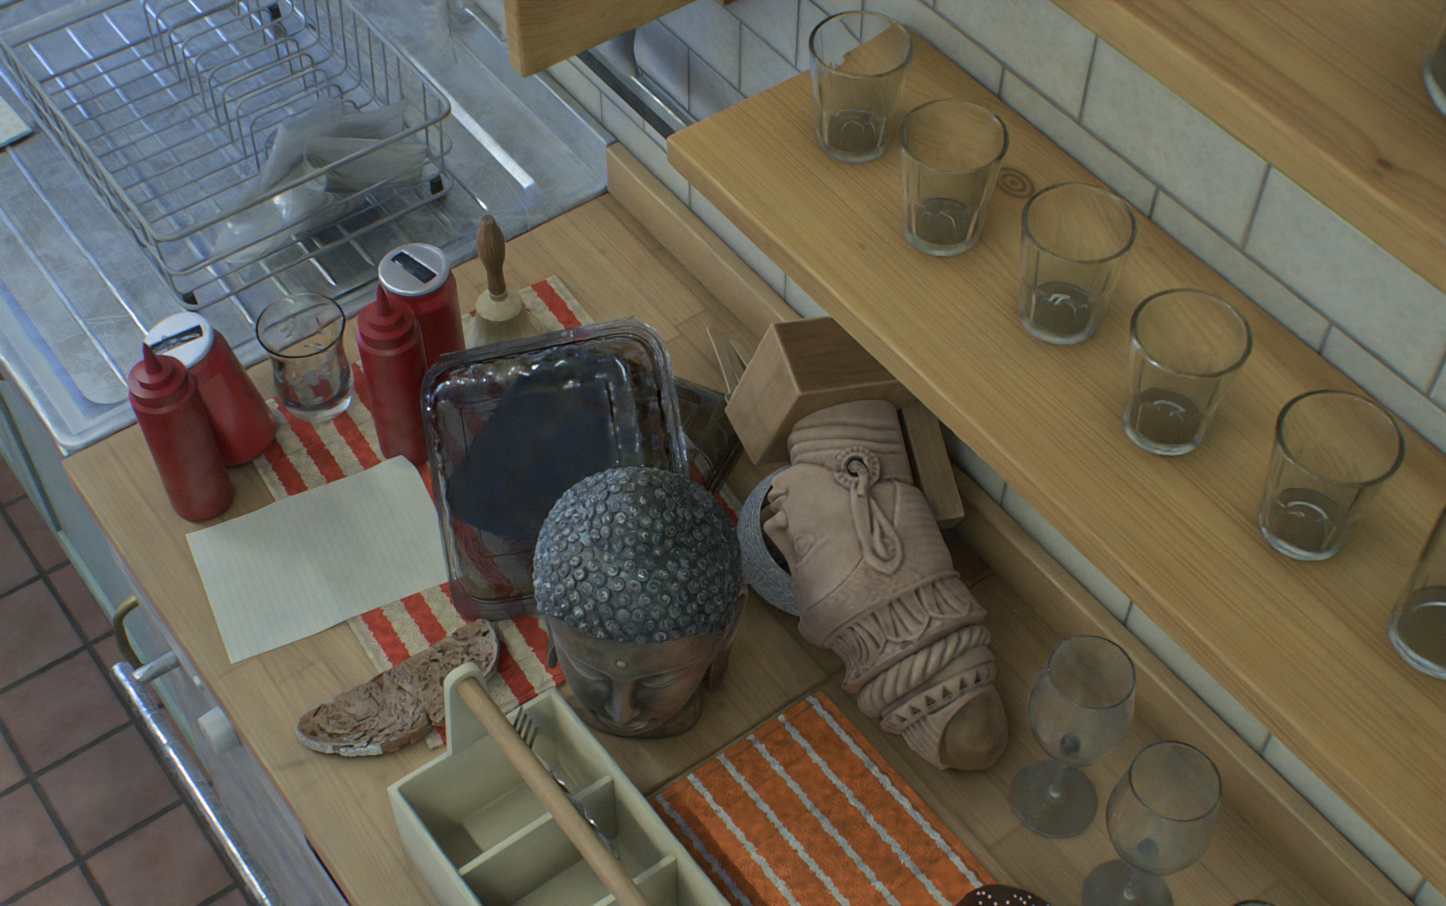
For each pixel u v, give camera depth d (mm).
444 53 2069
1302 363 1180
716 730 1537
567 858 1437
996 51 1315
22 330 1802
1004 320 1199
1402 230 779
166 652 1883
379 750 1508
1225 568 1080
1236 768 1467
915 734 1471
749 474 1705
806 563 1497
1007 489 1593
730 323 1822
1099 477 1120
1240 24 850
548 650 1494
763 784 1502
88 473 1694
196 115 1972
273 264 1871
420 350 1602
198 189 1935
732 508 1675
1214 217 1210
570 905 1430
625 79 1665
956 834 1482
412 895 1442
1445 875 968
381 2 2123
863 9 1426
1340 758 1003
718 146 1298
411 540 1647
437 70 2051
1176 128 1199
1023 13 1271
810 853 1465
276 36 2088
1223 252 1219
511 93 2028
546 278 1856
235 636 1586
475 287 1846
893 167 1287
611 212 1915
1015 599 1624
